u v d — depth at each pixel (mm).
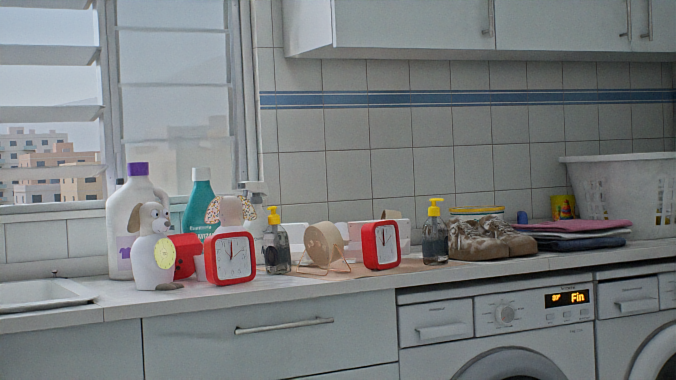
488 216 2489
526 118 3064
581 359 2431
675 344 2520
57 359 1822
